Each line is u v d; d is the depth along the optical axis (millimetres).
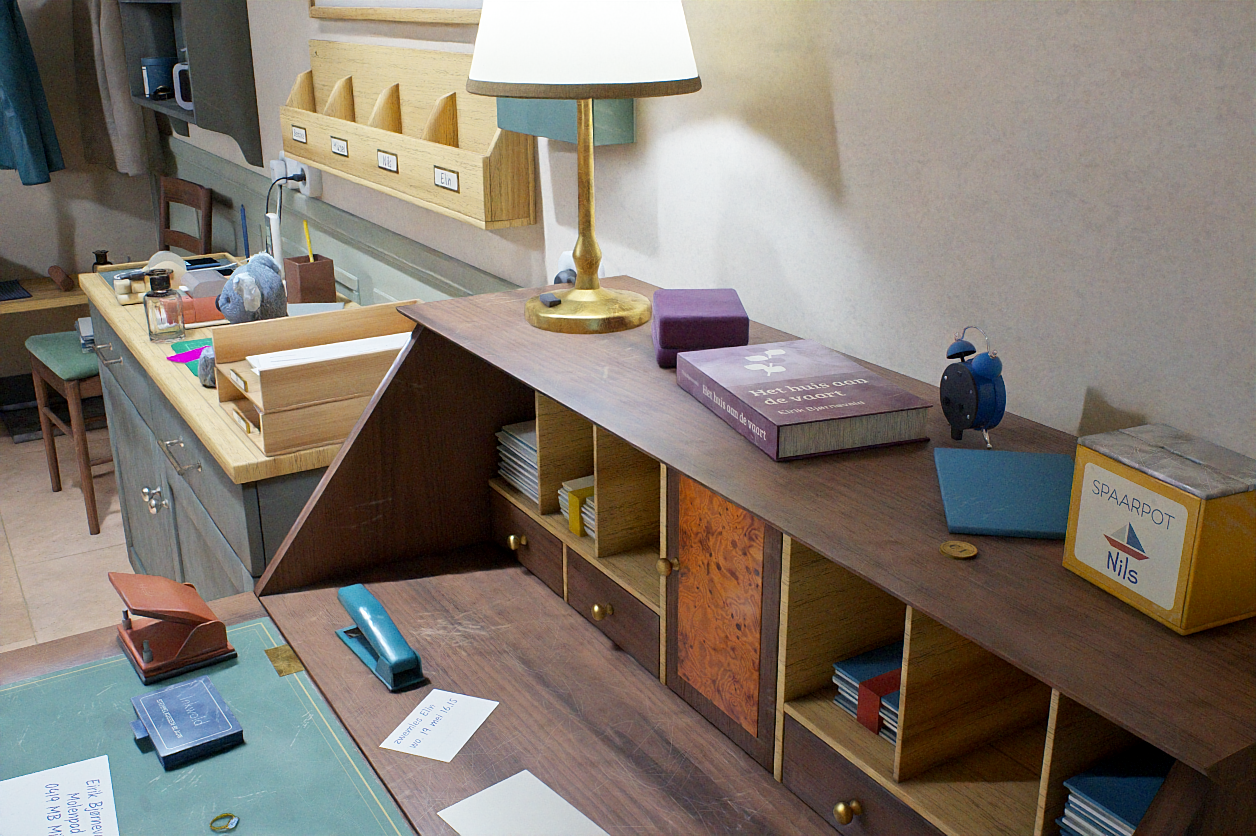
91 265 4340
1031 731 958
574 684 1175
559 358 1174
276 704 1144
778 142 1264
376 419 1364
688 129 1400
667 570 1095
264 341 1857
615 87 1130
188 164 3753
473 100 1859
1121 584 699
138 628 1245
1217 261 863
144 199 4372
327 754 1068
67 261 4294
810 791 988
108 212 4320
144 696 1132
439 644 1248
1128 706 598
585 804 1000
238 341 1835
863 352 1207
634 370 1135
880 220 1153
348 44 2293
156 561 2581
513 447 1402
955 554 755
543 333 1261
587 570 1272
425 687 1171
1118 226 929
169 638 1225
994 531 784
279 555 1360
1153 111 886
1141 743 798
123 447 2721
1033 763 918
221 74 2894
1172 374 911
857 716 971
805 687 1008
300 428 1660
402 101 2109
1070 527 732
